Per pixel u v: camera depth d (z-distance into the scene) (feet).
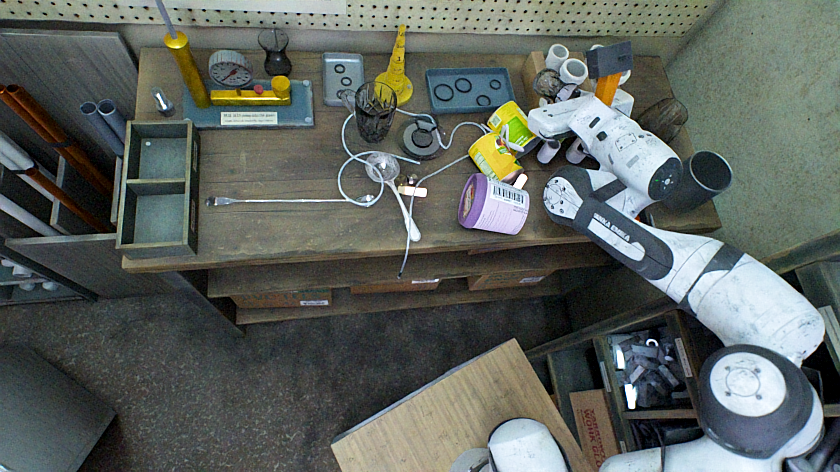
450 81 3.691
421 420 3.366
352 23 3.323
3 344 5.222
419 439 3.320
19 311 5.360
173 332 5.536
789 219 3.300
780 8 3.278
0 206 3.615
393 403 5.653
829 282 2.068
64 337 5.338
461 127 3.566
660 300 3.106
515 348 3.665
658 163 2.427
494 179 3.110
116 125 3.396
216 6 3.056
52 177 4.124
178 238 2.898
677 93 4.239
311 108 3.363
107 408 5.076
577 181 2.533
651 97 3.988
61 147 3.577
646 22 3.702
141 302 5.596
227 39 3.409
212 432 5.240
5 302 5.091
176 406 5.273
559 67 3.619
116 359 5.343
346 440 3.242
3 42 3.065
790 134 3.257
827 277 2.076
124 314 5.520
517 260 4.629
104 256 4.360
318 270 4.268
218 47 3.467
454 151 3.480
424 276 4.413
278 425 5.369
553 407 3.553
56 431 3.747
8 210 3.688
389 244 3.137
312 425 5.426
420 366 5.858
